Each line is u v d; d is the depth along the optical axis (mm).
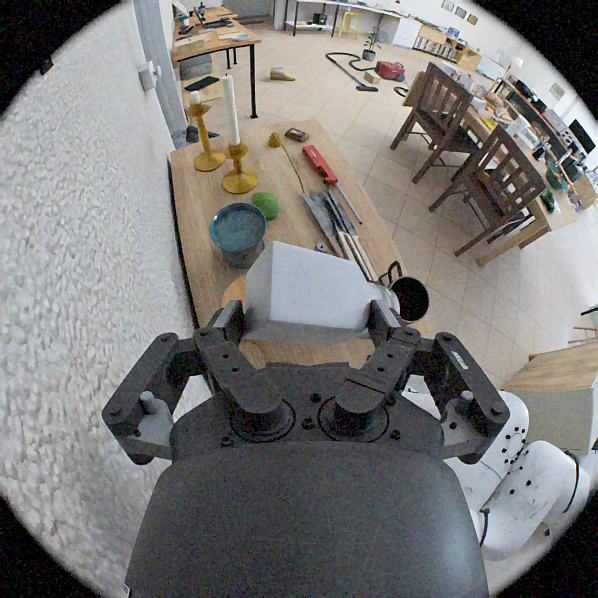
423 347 108
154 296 320
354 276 153
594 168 1998
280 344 494
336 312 139
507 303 1516
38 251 99
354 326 142
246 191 567
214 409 73
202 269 518
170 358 101
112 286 206
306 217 565
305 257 140
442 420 77
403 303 521
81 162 155
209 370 93
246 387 71
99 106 175
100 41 107
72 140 132
